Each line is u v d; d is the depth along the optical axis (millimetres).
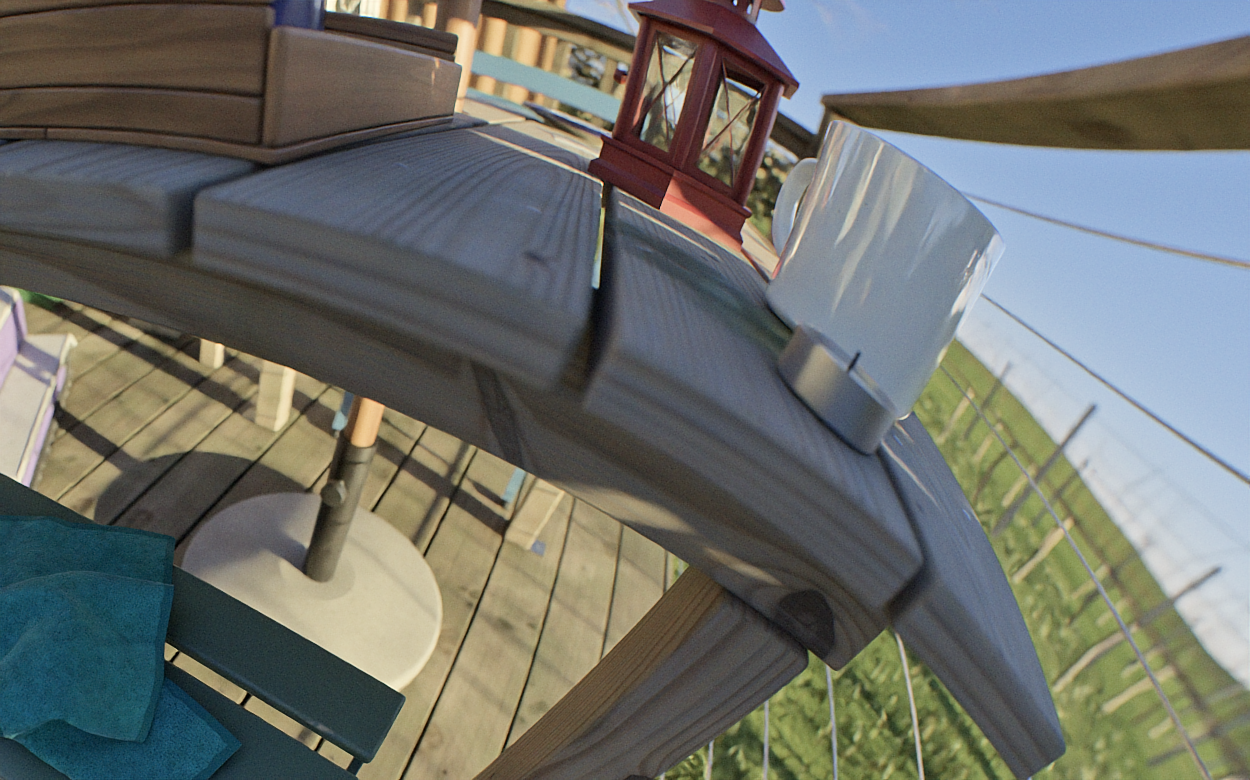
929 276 61
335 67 139
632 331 96
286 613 884
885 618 127
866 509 74
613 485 185
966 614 60
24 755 298
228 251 133
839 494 77
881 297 84
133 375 1347
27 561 349
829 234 92
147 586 317
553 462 195
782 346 116
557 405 179
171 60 130
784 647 166
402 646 869
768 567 158
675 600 222
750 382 93
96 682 283
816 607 150
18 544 363
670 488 170
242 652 334
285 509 1018
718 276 149
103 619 308
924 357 82
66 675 274
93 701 277
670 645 210
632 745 252
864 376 85
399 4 1425
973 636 59
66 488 1122
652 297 113
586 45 625
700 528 171
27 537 367
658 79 587
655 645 226
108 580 316
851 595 136
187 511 1089
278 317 221
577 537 1088
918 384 91
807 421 88
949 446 2398
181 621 345
